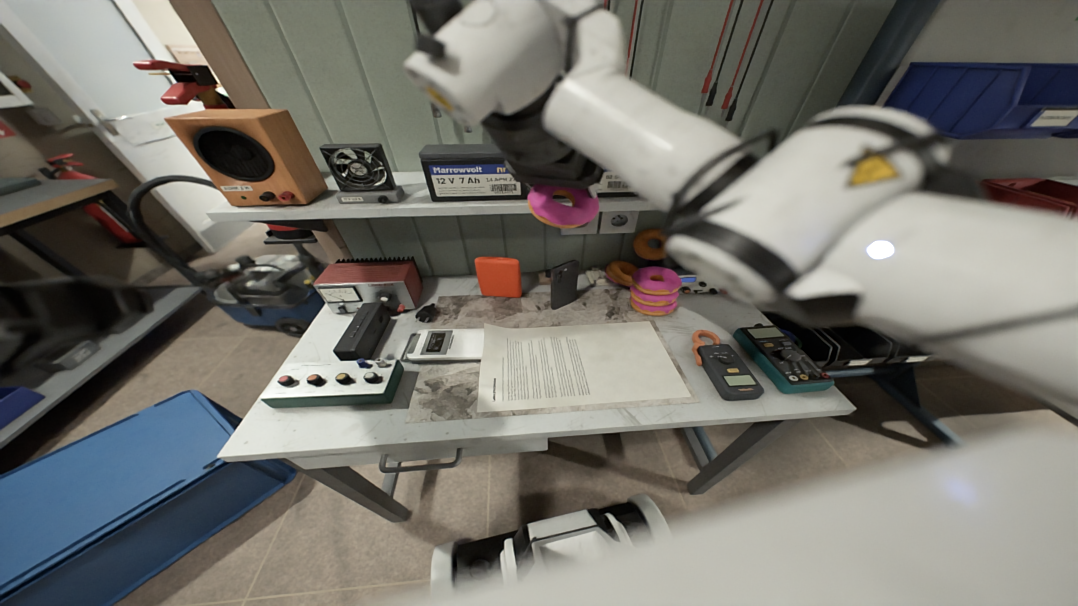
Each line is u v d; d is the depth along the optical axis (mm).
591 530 523
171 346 1704
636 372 659
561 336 742
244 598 921
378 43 563
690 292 870
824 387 612
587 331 756
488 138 689
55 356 1365
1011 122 466
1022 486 70
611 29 230
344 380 577
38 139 1713
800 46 617
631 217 820
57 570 781
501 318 792
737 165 221
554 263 953
